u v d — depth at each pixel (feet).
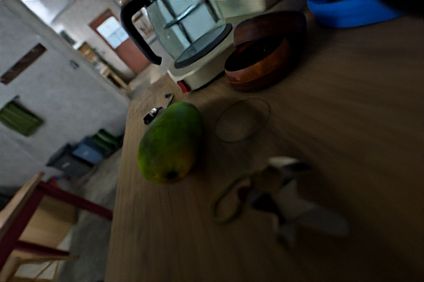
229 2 1.109
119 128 10.167
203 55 0.999
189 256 0.436
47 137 9.212
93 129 9.741
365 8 0.571
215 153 0.625
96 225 5.957
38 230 6.066
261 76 0.655
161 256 0.479
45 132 9.067
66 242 6.298
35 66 7.674
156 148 0.494
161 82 1.668
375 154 0.361
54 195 4.468
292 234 0.308
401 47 0.489
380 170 0.339
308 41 0.758
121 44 20.018
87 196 7.761
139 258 0.514
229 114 0.731
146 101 1.532
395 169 0.328
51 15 15.877
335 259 0.296
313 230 0.337
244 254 0.374
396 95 0.413
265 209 0.342
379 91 0.442
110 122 9.842
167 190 0.638
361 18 0.609
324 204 0.353
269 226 0.382
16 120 8.192
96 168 9.328
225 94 0.856
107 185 7.393
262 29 0.647
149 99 1.521
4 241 3.160
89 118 9.398
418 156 0.322
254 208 0.345
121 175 0.906
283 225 0.320
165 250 0.484
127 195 0.759
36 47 7.338
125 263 0.530
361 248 0.288
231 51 0.945
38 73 7.822
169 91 1.361
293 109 0.558
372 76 0.480
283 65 0.645
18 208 3.509
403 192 0.303
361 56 0.546
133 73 21.530
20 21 6.878
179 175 0.502
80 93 8.703
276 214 0.334
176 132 0.528
